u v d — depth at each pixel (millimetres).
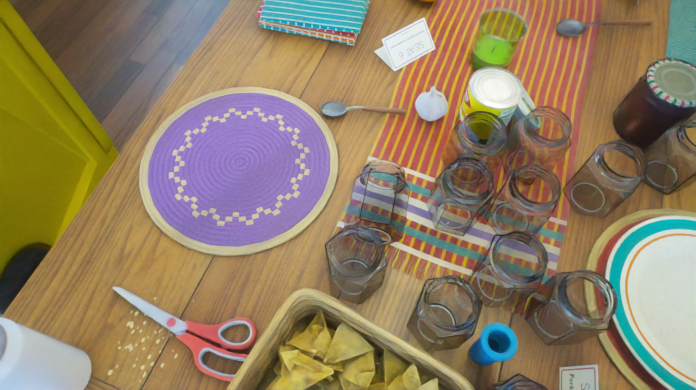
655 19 886
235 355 575
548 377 582
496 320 613
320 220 676
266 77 800
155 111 762
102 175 1487
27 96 1151
